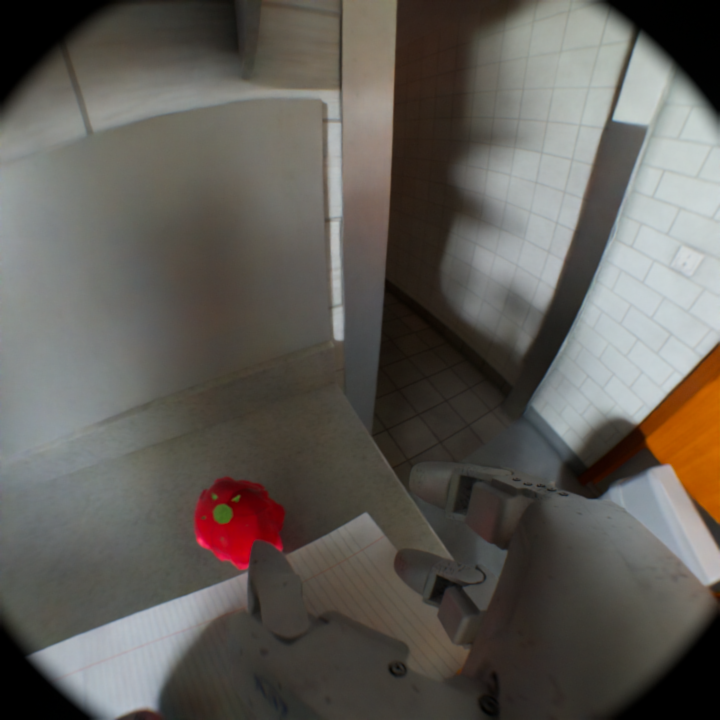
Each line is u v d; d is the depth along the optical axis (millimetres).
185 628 125
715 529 379
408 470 1172
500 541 72
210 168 144
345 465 268
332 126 165
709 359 392
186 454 263
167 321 205
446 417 1388
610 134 406
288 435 293
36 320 122
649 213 456
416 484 129
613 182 478
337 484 252
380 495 243
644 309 590
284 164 170
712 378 393
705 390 437
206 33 75
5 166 58
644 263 538
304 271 247
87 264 131
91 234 121
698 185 295
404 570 117
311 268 248
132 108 87
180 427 272
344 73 130
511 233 1074
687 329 452
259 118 133
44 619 89
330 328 315
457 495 110
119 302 167
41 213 88
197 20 67
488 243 1236
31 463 166
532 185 839
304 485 250
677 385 514
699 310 402
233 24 77
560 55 409
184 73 88
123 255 147
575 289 796
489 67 644
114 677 79
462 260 1465
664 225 427
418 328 1961
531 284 1087
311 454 276
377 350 376
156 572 157
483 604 70
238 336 256
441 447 1255
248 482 217
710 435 425
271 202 188
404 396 1497
